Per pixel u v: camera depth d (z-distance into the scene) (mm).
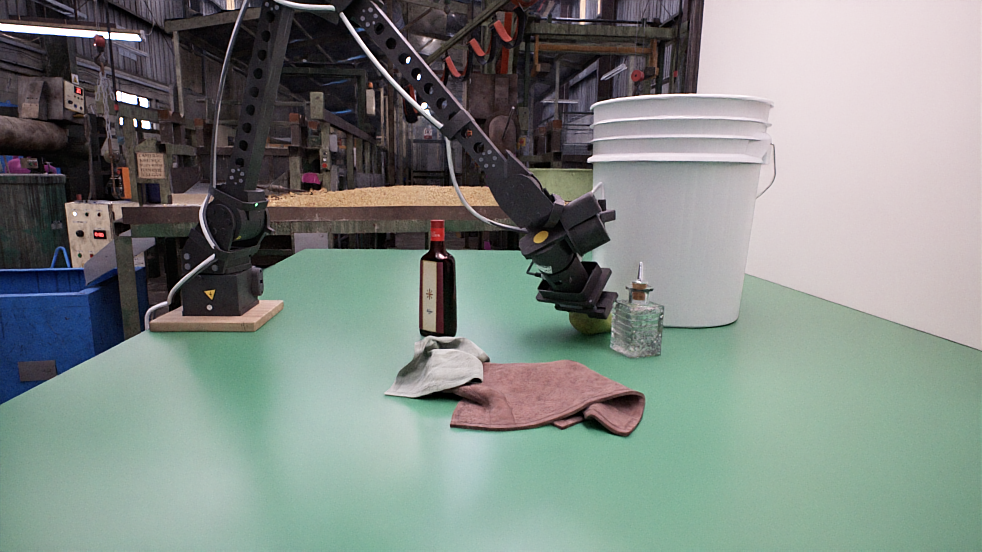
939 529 409
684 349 834
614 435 550
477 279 1370
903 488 464
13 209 3688
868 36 1086
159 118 4999
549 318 1003
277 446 516
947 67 914
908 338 914
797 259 1302
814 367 763
